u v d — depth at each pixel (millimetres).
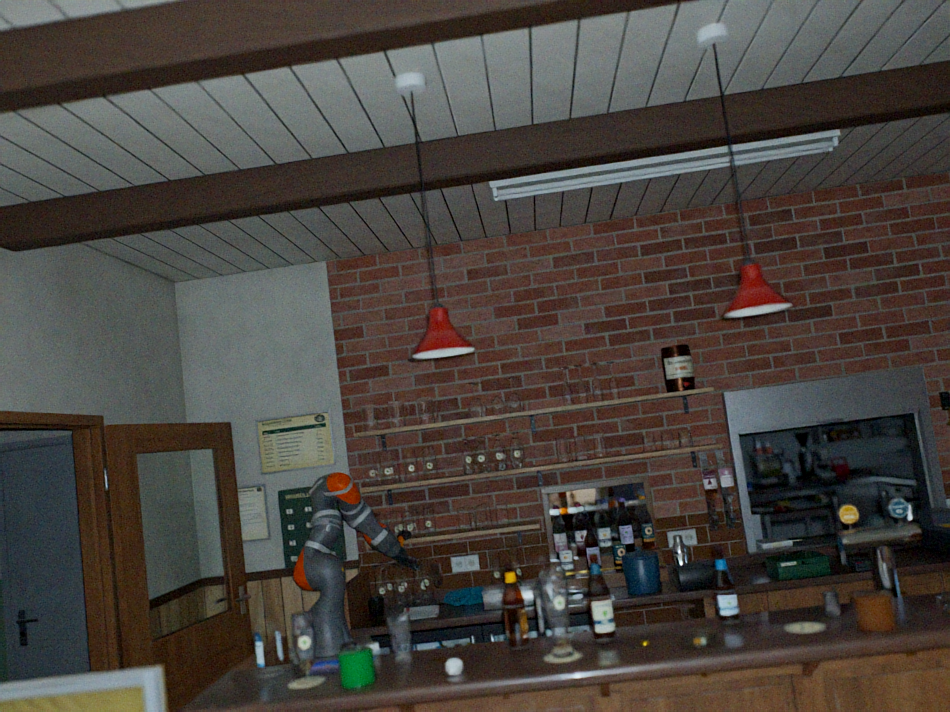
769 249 4621
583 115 3099
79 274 3847
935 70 3005
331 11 1975
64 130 2665
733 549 4489
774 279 4605
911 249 4560
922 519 4282
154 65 2007
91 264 3967
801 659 2160
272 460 4738
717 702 2382
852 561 3988
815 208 4621
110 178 3126
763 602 3945
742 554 4483
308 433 4735
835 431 8900
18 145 2735
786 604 3936
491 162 3112
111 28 2018
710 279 4634
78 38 2023
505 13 1969
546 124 3107
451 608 4292
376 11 1966
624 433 4598
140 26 2013
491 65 2591
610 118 3089
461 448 4663
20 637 4760
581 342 4662
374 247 4660
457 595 4348
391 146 3156
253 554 4704
